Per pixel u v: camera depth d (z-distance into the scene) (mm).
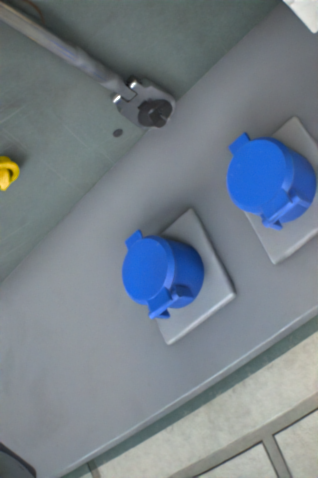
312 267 417
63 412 574
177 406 496
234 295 453
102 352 549
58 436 574
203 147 505
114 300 549
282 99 456
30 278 644
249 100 478
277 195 388
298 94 446
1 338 666
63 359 585
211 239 484
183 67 501
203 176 500
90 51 449
